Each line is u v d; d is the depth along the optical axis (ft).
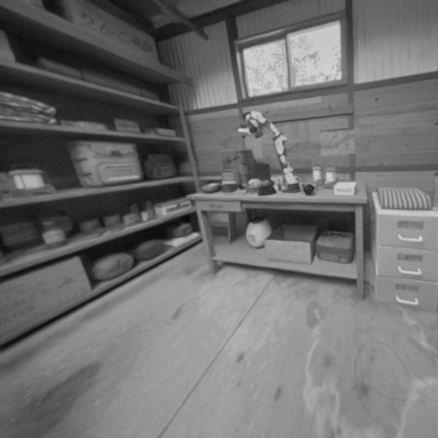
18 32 3.185
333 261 3.819
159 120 5.674
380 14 3.994
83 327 3.020
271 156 5.164
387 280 3.088
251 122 3.365
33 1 2.873
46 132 3.263
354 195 3.041
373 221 4.036
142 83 5.239
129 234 4.997
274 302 3.356
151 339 2.755
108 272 3.759
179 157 6.119
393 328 2.744
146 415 1.917
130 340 2.755
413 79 3.831
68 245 3.365
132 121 4.636
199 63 5.470
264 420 1.838
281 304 3.301
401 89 3.940
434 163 4.086
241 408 1.936
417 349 2.434
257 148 5.209
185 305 3.387
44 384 2.240
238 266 4.566
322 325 2.849
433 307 2.972
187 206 5.712
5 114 2.773
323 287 3.682
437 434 1.693
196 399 2.028
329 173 3.704
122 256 4.047
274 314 3.095
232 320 3.017
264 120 3.353
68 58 3.907
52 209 3.752
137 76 4.941
